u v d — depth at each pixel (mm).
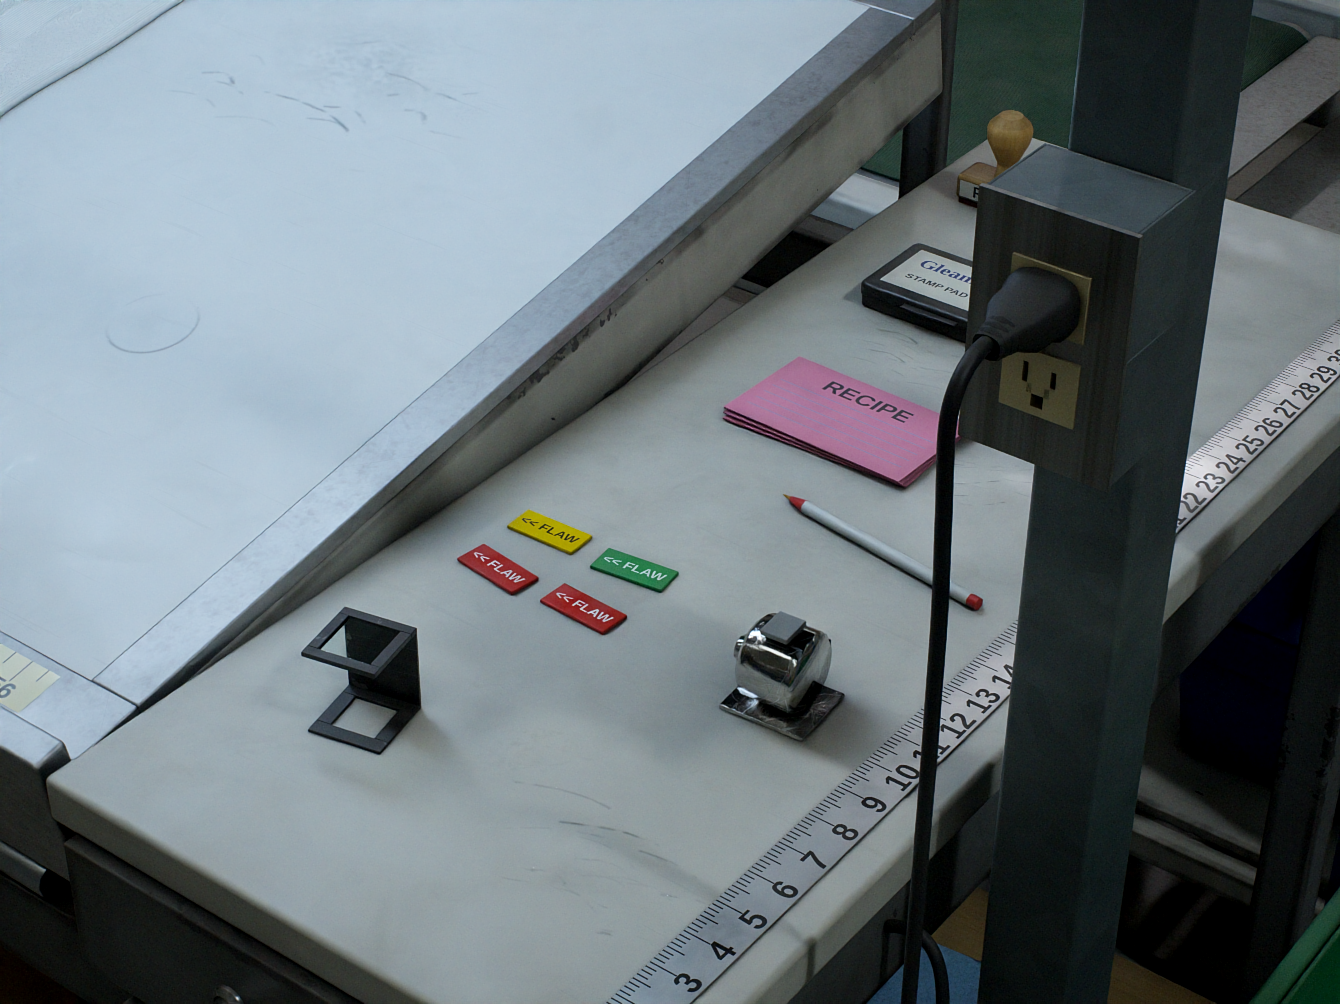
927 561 1417
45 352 1537
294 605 1385
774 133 1632
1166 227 978
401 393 1475
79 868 1266
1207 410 1549
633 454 1504
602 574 1404
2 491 1444
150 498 1427
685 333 2929
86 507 1427
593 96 1685
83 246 1615
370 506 1410
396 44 1757
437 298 1538
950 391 952
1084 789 1174
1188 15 960
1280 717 2238
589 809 1243
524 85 1703
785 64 1691
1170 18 965
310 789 1254
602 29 1745
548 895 1193
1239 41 996
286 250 1590
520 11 1773
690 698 1315
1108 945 1267
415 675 1294
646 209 1584
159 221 1627
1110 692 1140
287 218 1615
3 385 1517
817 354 1600
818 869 1207
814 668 1290
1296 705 1882
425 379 1482
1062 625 1137
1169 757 2332
